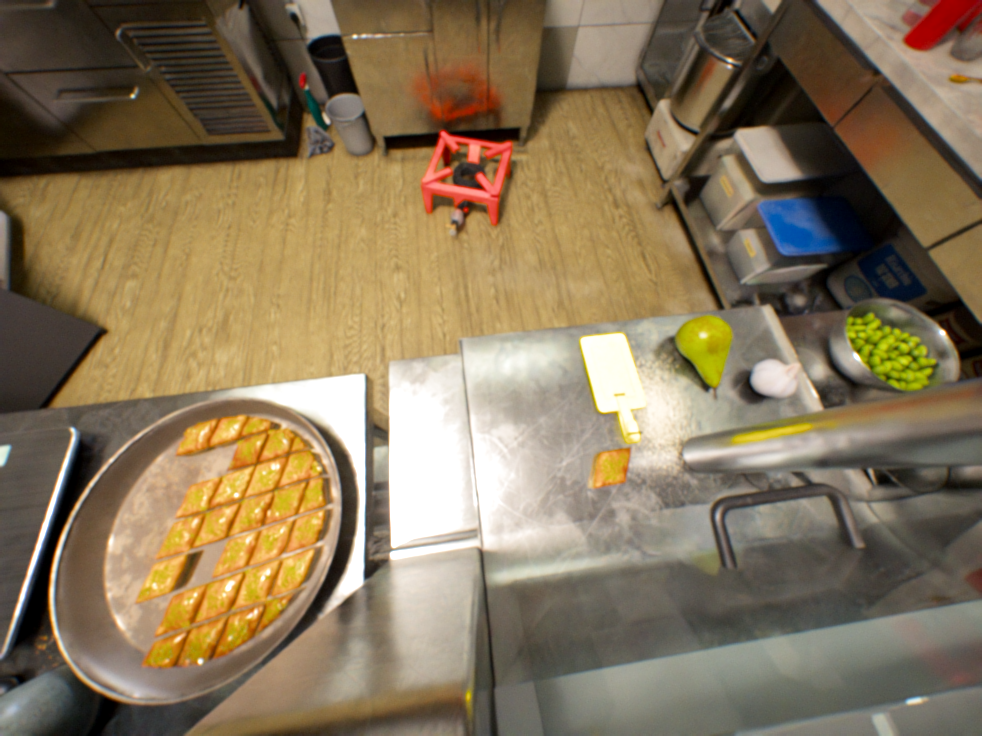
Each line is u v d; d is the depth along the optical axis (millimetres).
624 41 1917
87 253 1581
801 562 329
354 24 1294
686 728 179
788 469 262
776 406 409
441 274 1579
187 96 1471
